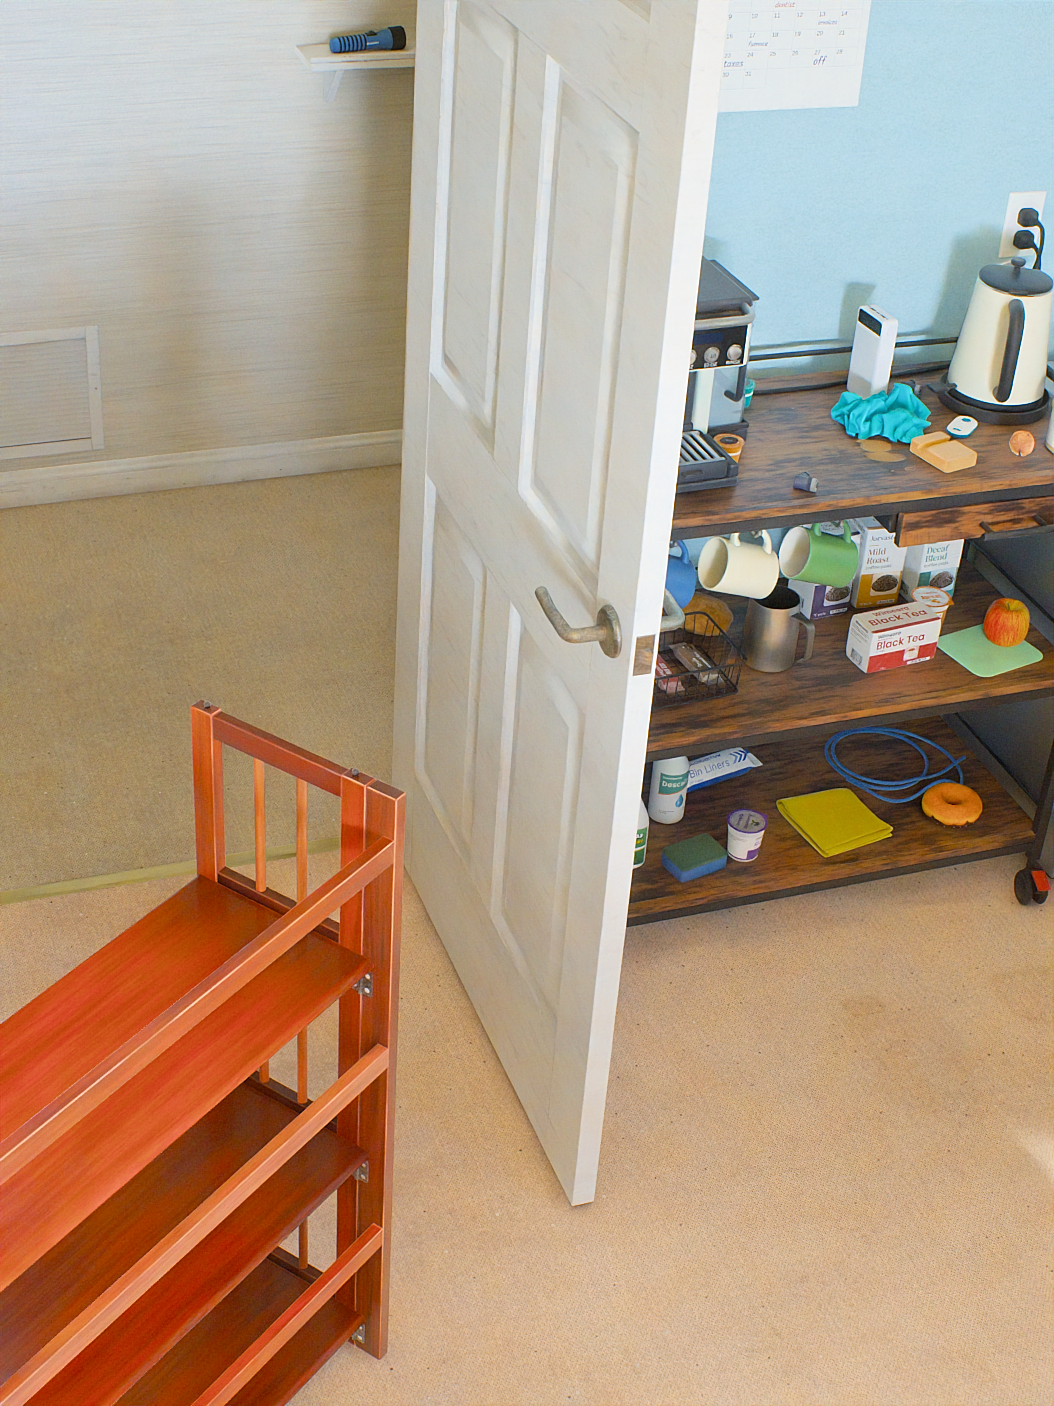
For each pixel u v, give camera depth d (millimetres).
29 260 4366
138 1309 2360
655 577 2441
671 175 2181
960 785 3673
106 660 4166
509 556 2870
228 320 4599
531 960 3067
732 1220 3044
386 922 2368
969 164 3363
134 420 4655
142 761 3892
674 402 2314
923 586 3530
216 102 4314
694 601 3452
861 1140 3194
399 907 2362
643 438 2358
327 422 4825
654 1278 2945
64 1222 2056
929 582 3586
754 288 3357
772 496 3071
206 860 2504
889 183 3333
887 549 3534
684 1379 2801
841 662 3441
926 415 3276
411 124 4488
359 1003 2463
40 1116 1920
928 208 3384
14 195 4277
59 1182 2099
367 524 4685
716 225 3269
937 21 3198
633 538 2431
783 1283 2951
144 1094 2209
